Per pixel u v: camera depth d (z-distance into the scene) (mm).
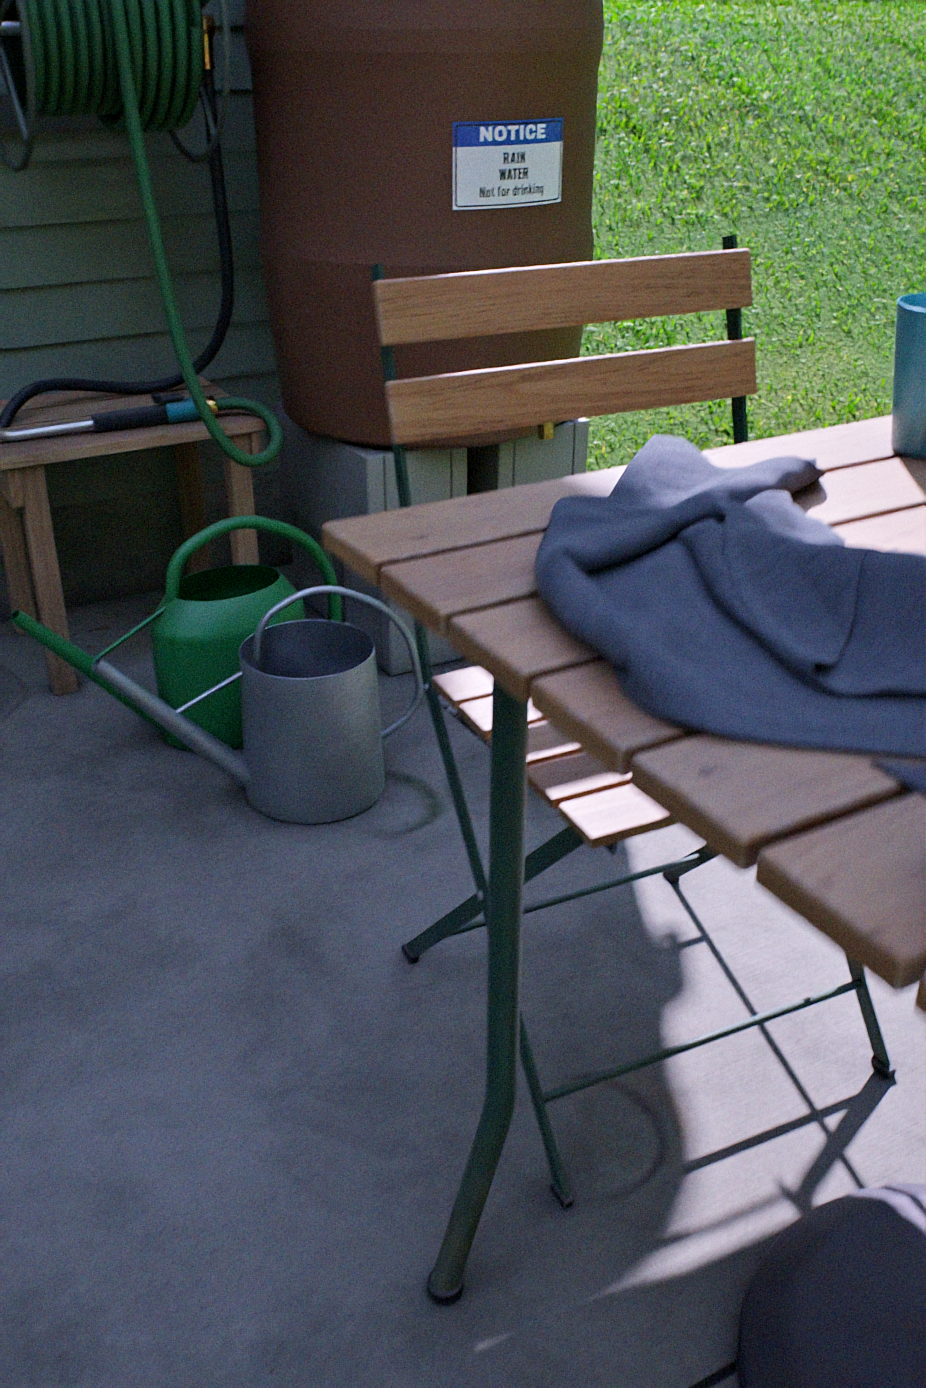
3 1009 1530
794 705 653
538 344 2094
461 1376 1121
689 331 3520
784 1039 1487
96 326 2361
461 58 1832
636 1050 1471
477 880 1316
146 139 2272
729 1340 1152
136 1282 1203
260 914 1690
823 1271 1148
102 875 1766
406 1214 1271
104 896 1724
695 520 836
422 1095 1410
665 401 1373
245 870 1776
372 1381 1117
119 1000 1544
